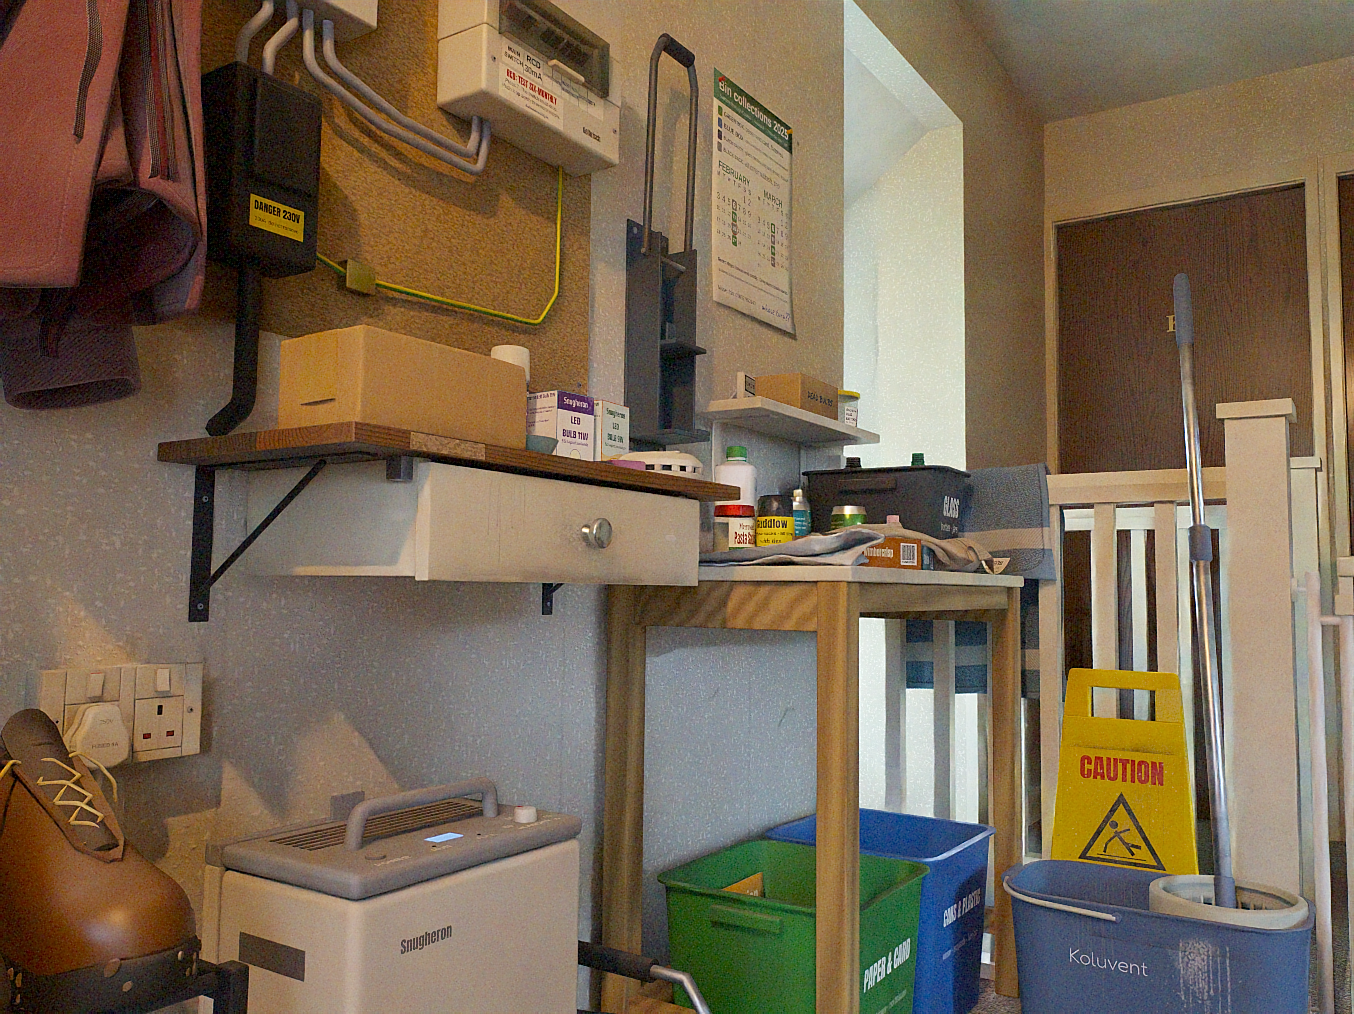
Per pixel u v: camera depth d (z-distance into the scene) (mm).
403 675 1263
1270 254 3424
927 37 2833
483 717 1371
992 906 1968
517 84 1313
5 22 781
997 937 1932
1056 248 3789
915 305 3096
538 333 1457
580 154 1447
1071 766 1924
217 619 1065
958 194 3048
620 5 1672
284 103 1034
